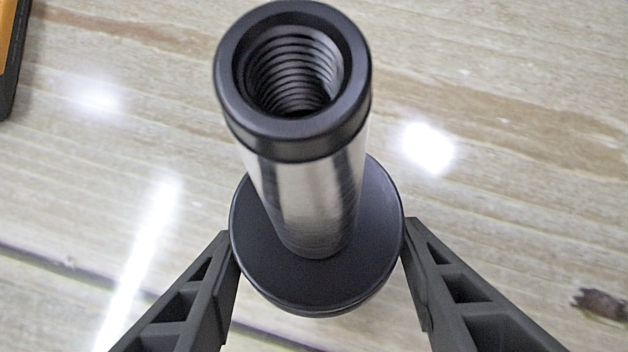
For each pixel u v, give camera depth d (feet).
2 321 0.546
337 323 0.533
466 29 0.634
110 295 0.550
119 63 0.638
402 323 0.531
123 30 0.652
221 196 0.580
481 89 0.609
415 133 0.595
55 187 0.591
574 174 0.573
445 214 0.564
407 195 0.572
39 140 0.609
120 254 0.564
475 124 0.595
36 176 0.596
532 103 0.601
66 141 0.608
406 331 0.528
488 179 0.575
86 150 0.603
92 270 0.559
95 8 0.664
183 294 0.332
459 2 0.647
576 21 0.632
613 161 0.576
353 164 0.171
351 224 0.281
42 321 0.545
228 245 0.391
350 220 0.265
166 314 0.316
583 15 0.635
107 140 0.606
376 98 0.610
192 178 0.588
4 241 0.573
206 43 0.642
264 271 0.338
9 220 0.580
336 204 0.204
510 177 0.574
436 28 0.636
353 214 0.261
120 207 0.580
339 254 0.340
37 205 0.585
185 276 0.348
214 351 0.320
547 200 0.565
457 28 0.635
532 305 0.532
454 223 0.561
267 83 0.167
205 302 0.314
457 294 0.333
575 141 0.585
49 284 0.557
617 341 0.518
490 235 0.555
